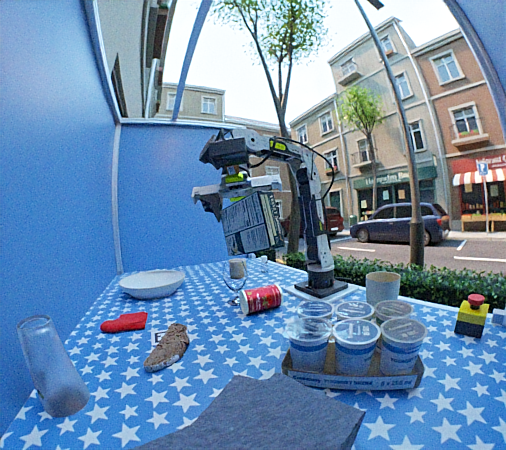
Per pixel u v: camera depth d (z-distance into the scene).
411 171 1.825
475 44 0.199
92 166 0.663
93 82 0.521
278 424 0.146
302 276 0.887
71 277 0.431
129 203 1.079
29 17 0.109
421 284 1.241
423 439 0.104
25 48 0.134
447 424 0.107
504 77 0.147
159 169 1.166
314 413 0.155
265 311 0.562
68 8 0.192
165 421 0.180
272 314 0.539
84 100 0.482
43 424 0.096
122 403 0.194
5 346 0.121
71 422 0.122
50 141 0.319
